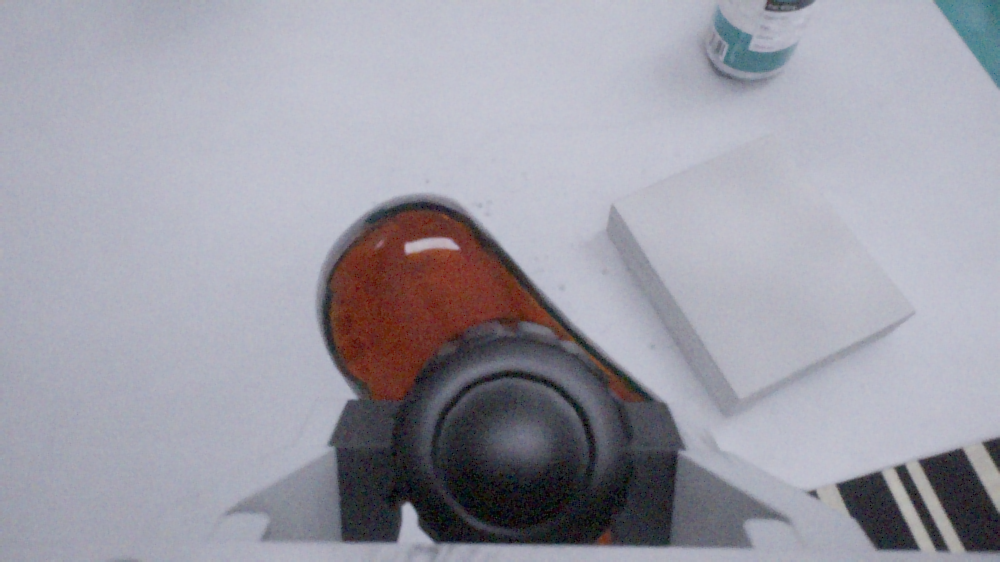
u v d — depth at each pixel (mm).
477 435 92
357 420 112
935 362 456
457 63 575
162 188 529
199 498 91
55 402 459
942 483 419
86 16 608
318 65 578
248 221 515
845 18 585
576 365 94
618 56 574
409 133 546
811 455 432
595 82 563
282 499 96
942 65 561
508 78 567
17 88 575
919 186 513
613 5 599
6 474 440
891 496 416
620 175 524
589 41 582
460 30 591
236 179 531
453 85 565
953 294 476
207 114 559
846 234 455
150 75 578
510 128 545
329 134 547
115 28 601
